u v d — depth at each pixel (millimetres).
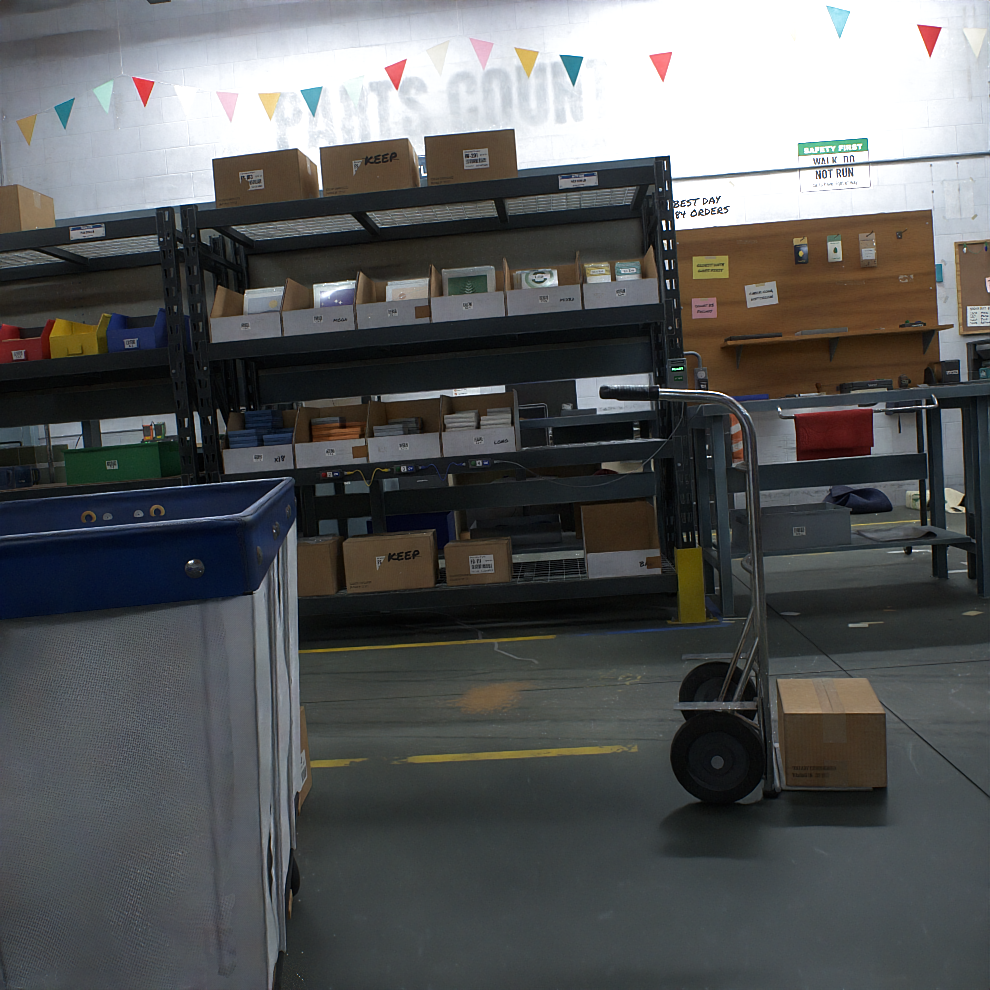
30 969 873
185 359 3685
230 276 4247
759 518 1887
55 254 3968
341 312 3620
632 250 4116
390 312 3613
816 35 6712
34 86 7134
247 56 7005
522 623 3856
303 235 4192
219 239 4193
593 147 6888
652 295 3541
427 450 3644
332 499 4421
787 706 1984
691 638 3363
